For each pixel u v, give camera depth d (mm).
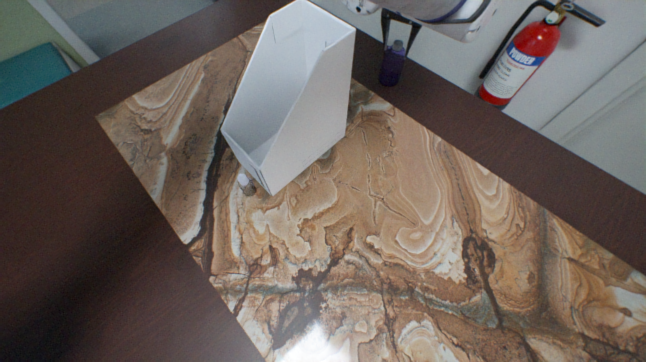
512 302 517
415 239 580
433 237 581
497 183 639
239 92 531
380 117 746
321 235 590
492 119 733
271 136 717
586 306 511
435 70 1146
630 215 594
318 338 497
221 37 938
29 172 689
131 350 496
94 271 566
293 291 537
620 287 525
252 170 596
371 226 597
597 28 697
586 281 532
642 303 511
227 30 957
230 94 803
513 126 720
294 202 629
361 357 481
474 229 587
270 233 595
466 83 1075
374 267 555
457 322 503
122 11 2383
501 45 808
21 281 560
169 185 660
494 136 706
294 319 513
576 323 498
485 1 317
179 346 497
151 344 500
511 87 832
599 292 522
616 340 483
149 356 491
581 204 610
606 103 767
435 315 510
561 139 933
